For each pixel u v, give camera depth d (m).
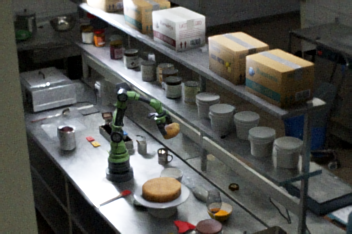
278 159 3.540
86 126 5.122
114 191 4.236
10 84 1.052
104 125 4.997
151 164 4.548
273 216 3.932
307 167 3.468
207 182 4.310
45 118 5.238
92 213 4.686
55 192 4.958
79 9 5.786
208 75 3.787
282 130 7.141
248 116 3.841
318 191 3.985
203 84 4.210
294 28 10.425
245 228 3.827
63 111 5.335
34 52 7.027
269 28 10.453
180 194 3.944
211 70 3.836
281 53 3.506
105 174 4.376
